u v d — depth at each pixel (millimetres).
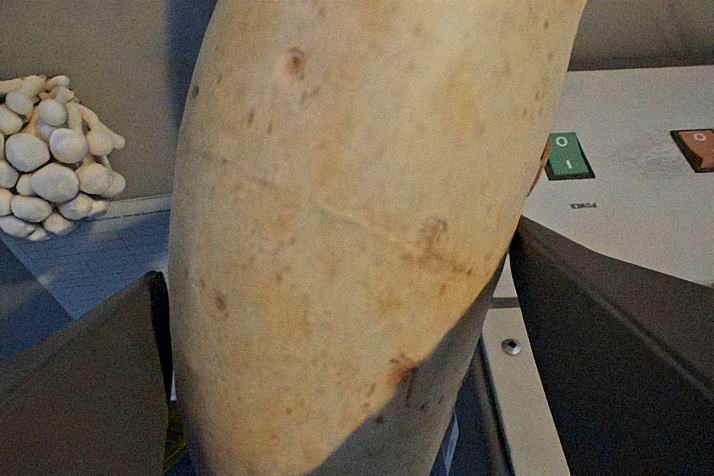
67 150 296
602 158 284
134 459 94
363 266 80
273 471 95
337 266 80
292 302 81
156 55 332
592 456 81
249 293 83
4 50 325
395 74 75
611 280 72
